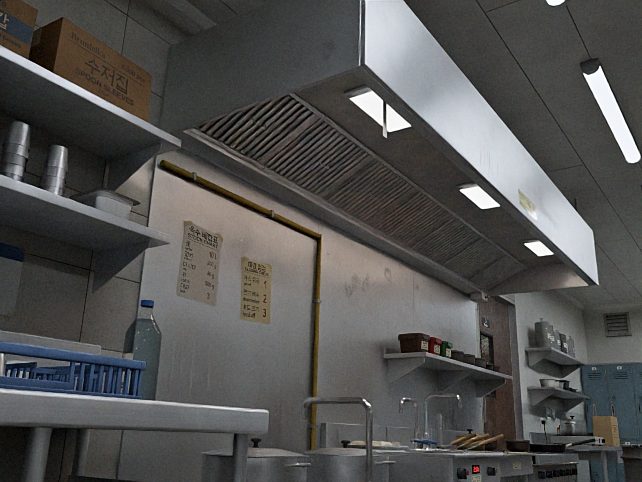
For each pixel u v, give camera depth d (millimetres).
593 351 8009
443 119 2389
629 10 2611
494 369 4550
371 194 3197
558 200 3804
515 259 4530
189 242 2464
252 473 1930
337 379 3189
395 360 3625
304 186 2945
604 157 3951
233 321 2610
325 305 3198
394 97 2094
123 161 2164
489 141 2829
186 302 2407
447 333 4427
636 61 2955
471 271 4440
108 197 1918
